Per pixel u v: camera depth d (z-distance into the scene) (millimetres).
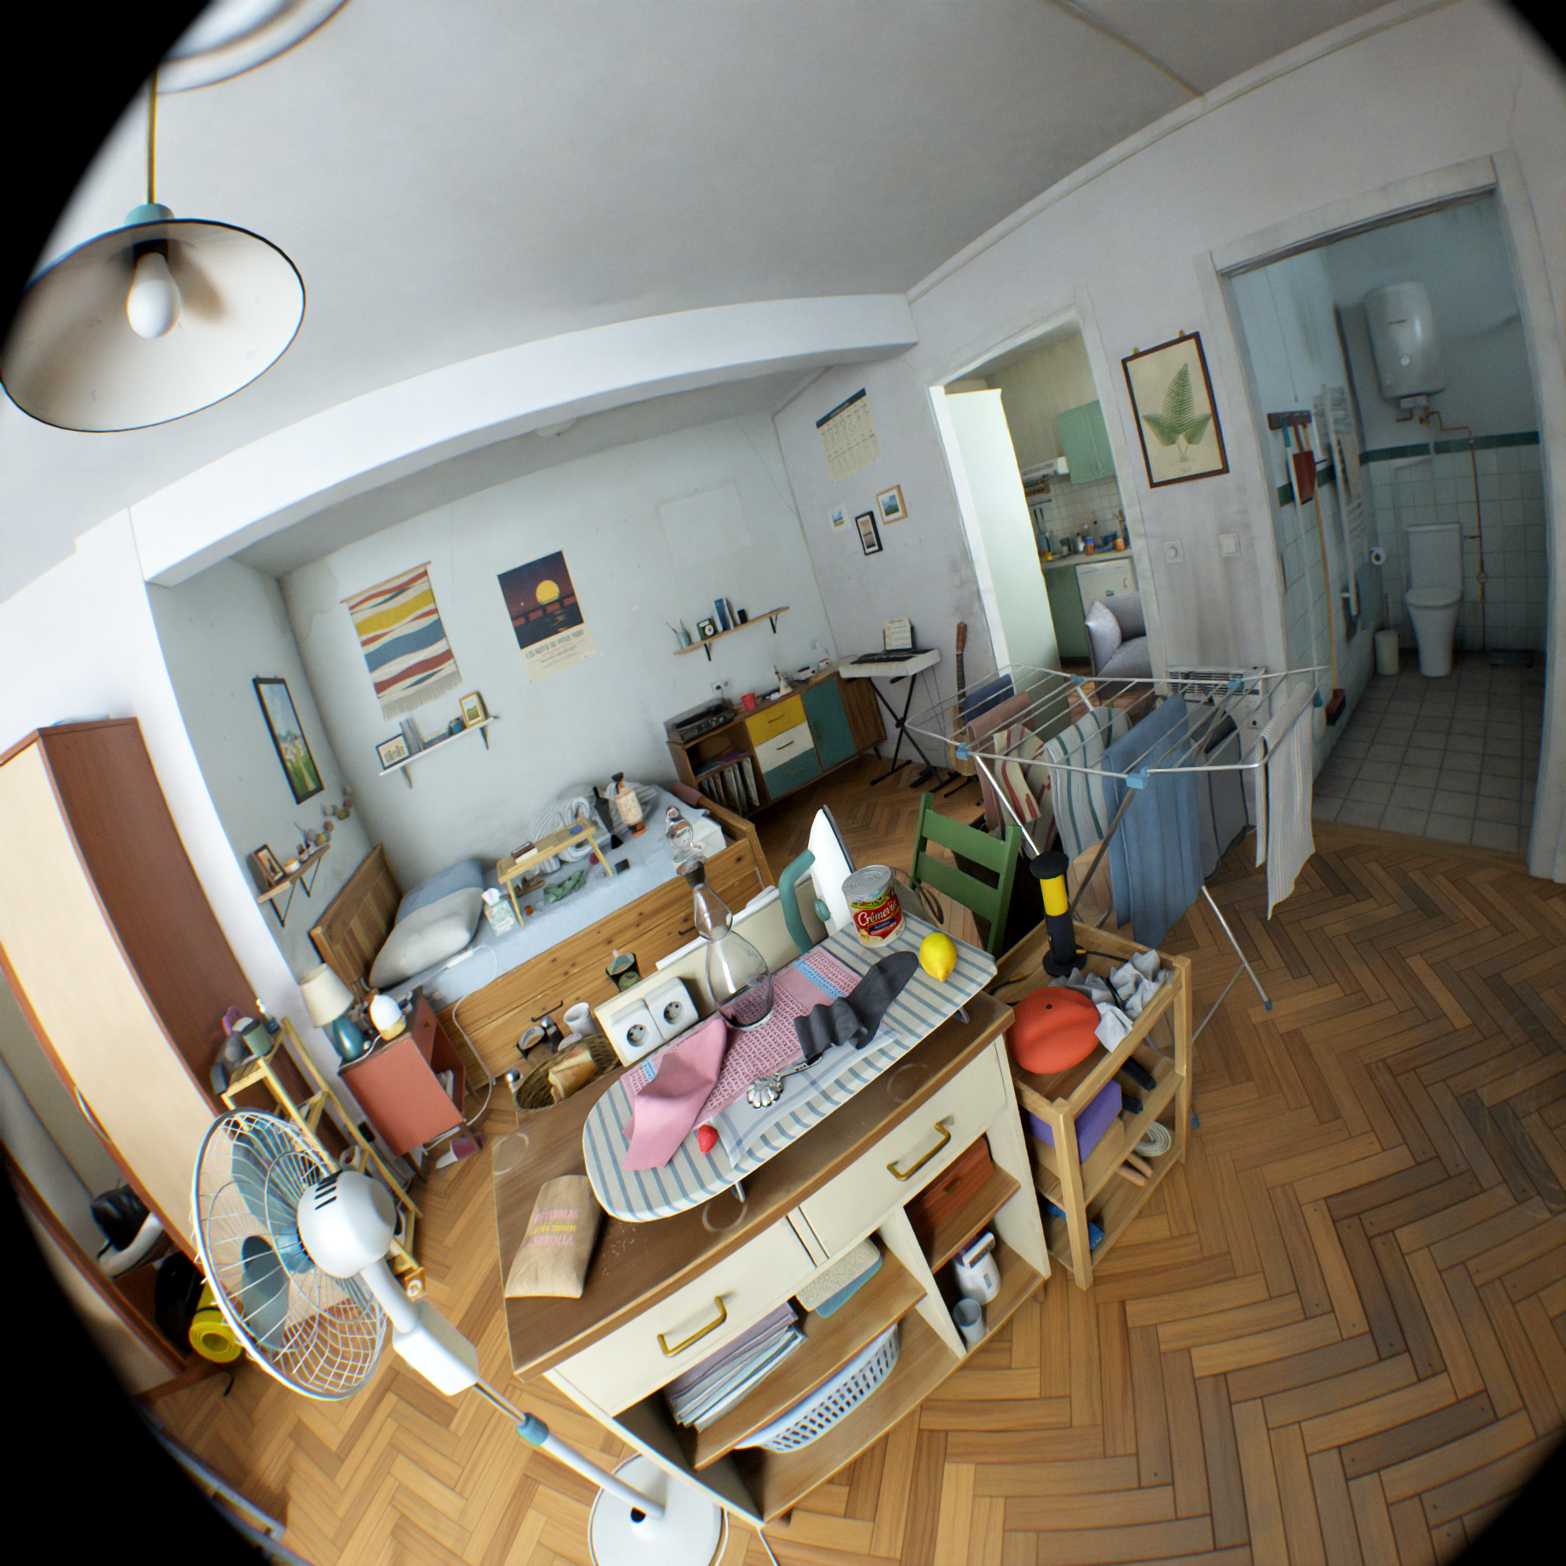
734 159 1392
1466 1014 1167
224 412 1184
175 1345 880
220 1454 679
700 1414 700
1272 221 1421
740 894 3003
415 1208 1659
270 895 1607
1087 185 1868
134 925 1008
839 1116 752
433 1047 2158
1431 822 1866
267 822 1853
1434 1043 1161
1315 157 1202
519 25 677
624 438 3684
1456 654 2929
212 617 1748
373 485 1832
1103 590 4774
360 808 3082
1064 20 1029
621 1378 560
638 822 3133
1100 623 3562
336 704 2956
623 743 4029
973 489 3322
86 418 302
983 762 1582
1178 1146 1256
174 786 1364
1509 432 2239
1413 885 1664
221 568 1908
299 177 699
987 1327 990
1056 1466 760
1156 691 2622
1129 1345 929
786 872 1024
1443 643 2705
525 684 3630
